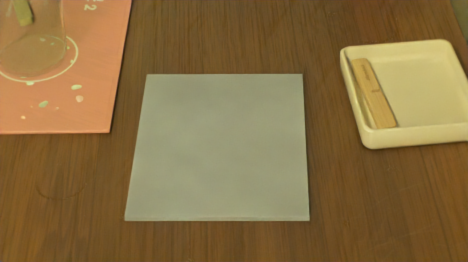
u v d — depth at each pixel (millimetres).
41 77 1062
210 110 1010
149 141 974
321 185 926
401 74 1049
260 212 893
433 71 1052
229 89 1037
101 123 999
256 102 1019
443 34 1116
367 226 883
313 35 1120
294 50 1097
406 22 1136
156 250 865
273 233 878
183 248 866
